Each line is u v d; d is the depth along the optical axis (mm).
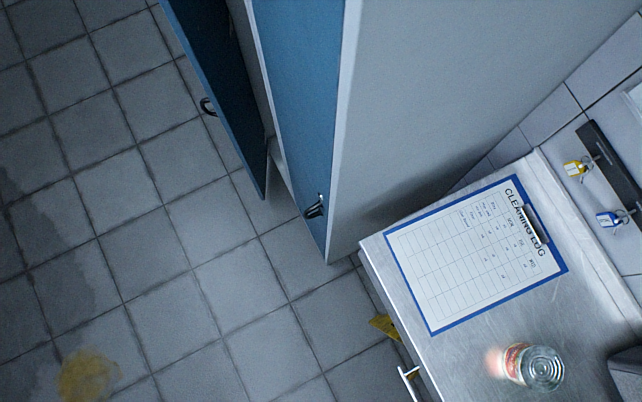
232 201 2011
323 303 1919
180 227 1985
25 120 2088
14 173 2034
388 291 965
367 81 412
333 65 423
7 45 2170
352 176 711
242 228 1986
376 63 387
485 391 924
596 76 757
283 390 1844
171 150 2061
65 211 1998
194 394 1839
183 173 2038
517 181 1015
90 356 1867
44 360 1864
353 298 1924
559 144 923
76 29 2190
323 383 1850
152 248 1965
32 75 2137
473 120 761
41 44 2172
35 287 1927
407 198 1237
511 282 966
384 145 636
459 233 988
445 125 699
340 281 1939
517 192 1009
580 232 964
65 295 1921
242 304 1916
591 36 637
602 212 896
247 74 1433
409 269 971
